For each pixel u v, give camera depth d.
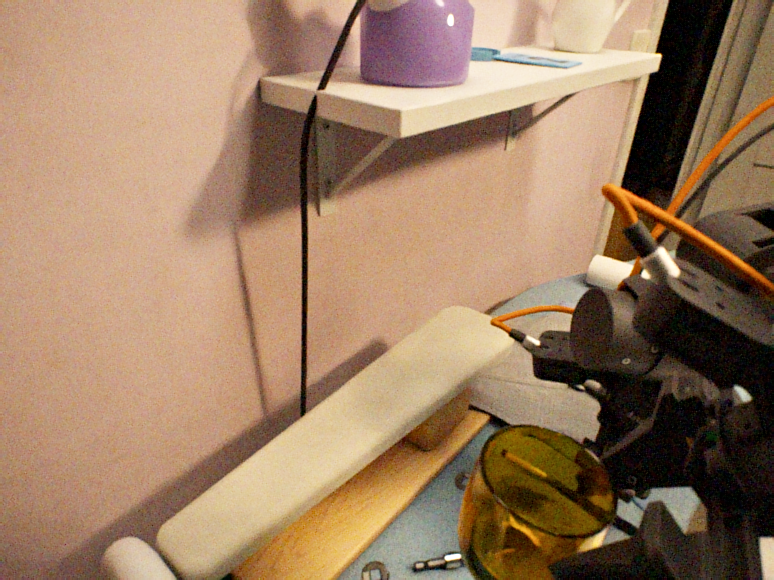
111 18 0.348
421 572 0.477
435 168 0.674
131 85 0.372
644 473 0.313
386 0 0.390
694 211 2.057
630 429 0.447
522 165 0.843
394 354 0.567
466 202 0.759
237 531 0.382
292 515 0.408
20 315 0.373
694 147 1.978
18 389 0.390
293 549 0.477
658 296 0.219
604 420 0.455
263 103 0.456
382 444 0.469
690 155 1.997
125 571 0.341
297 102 0.421
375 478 0.548
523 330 0.775
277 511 0.400
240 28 0.416
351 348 0.680
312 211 0.544
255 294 0.527
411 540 0.504
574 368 0.452
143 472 0.504
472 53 0.564
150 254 0.429
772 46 1.690
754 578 0.196
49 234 0.368
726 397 0.305
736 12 1.754
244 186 0.472
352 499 0.525
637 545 0.218
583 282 0.948
